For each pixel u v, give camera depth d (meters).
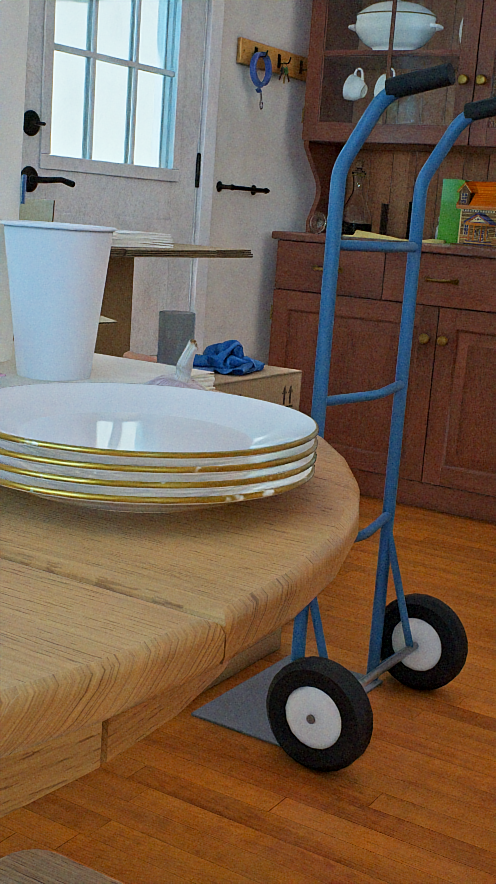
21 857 0.813
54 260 0.853
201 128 3.501
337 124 3.792
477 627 2.653
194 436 0.663
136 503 0.559
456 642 2.203
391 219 4.086
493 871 1.653
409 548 3.253
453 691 2.279
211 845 1.666
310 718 1.880
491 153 3.826
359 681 2.032
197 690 0.587
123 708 0.418
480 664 2.430
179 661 0.439
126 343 2.558
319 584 0.556
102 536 0.560
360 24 3.791
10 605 0.457
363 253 3.701
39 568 0.516
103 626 0.442
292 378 2.275
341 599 2.777
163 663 0.431
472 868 1.656
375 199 4.108
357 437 3.806
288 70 3.851
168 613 0.461
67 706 0.393
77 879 0.792
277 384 2.230
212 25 3.436
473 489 3.611
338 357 3.803
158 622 0.451
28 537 0.550
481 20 3.497
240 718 2.075
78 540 0.551
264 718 2.082
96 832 1.678
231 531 0.585
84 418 0.693
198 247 2.402
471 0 3.497
